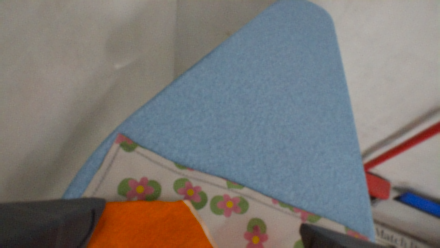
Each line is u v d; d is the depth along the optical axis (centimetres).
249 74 40.0
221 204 31.8
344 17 54.7
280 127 37.2
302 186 34.2
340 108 39.8
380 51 57.7
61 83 37.1
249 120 37.0
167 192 31.5
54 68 34.5
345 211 33.6
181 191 31.8
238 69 40.1
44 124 37.1
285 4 47.1
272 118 37.6
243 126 36.5
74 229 6.7
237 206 31.9
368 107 72.0
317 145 36.8
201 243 29.2
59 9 31.1
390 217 117.4
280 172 34.6
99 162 32.0
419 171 85.7
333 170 35.7
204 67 39.4
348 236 8.1
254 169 34.3
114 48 47.3
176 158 33.5
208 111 36.7
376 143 82.5
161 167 32.6
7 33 25.8
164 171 32.4
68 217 6.3
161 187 31.7
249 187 33.3
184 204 30.6
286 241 31.1
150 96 77.8
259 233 31.1
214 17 66.8
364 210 34.0
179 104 36.5
